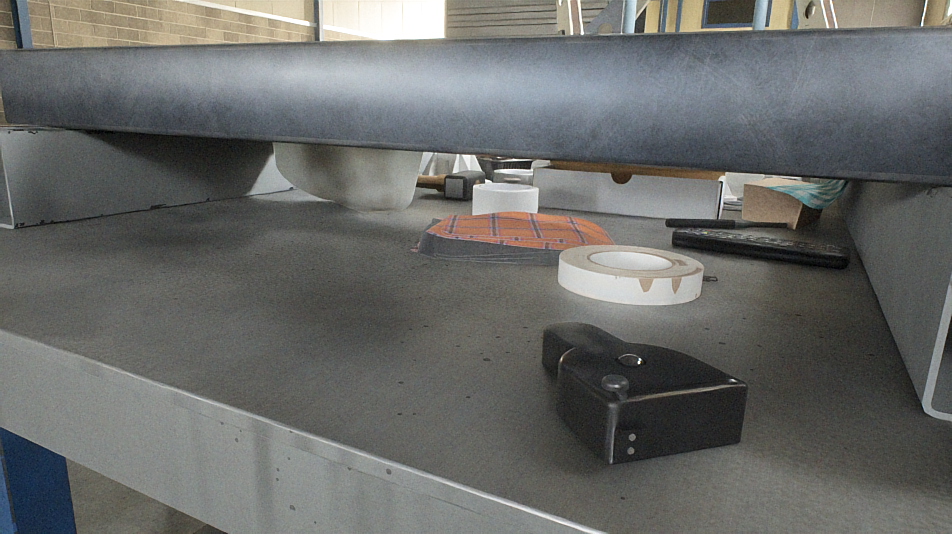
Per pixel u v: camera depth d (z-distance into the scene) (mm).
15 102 832
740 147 446
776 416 341
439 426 319
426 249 677
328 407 336
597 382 304
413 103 559
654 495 267
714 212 944
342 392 354
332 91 596
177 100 693
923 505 266
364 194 1022
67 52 762
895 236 511
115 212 867
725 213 1052
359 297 530
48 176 781
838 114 415
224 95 660
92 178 831
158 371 374
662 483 276
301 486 379
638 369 323
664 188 965
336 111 599
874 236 630
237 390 352
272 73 625
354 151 998
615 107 480
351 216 915
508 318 488
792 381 387
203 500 431
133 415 450
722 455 300
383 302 519
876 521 254
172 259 637
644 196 980
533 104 509
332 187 1037
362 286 563
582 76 486
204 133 687
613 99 479
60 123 798
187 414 419
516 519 260
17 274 567
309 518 382
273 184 1122
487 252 675
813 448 309
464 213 972
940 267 353
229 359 394
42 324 445
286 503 389
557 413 337
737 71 437
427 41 542
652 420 289
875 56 399
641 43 462
